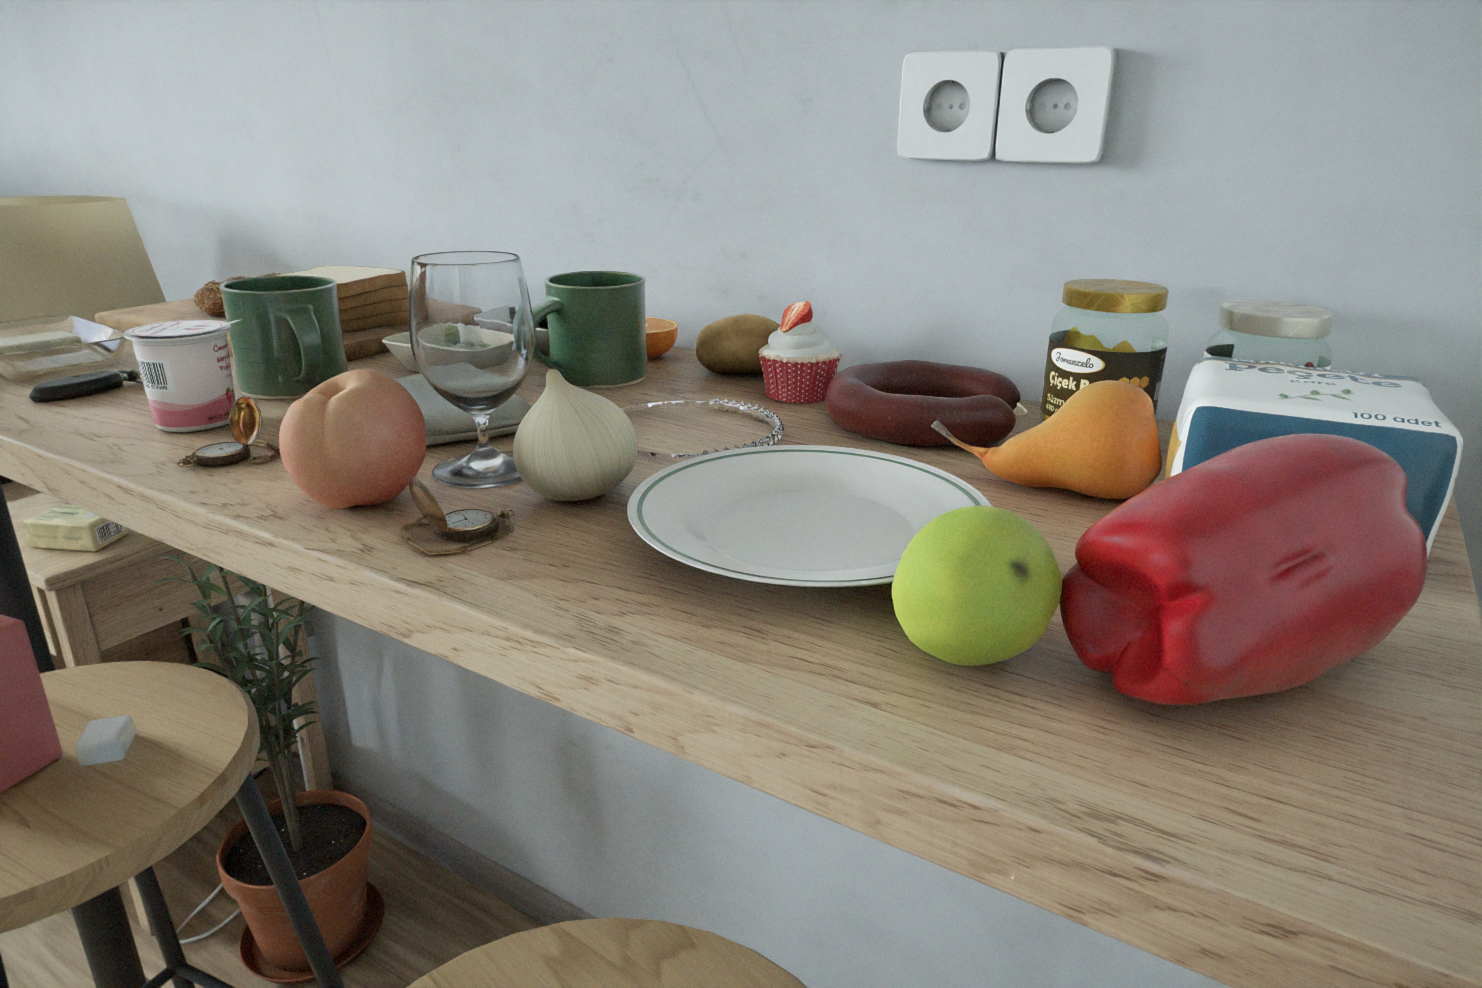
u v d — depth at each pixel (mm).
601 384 812
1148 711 368
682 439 684
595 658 404
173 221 1412
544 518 544
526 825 1392
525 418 551
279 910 1271
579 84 945
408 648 1418
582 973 571
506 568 482
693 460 579
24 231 1176
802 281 878
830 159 827
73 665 1232
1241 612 329
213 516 546
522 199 1031
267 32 1172
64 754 764
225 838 1330
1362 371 663
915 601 373
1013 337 788
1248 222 673
